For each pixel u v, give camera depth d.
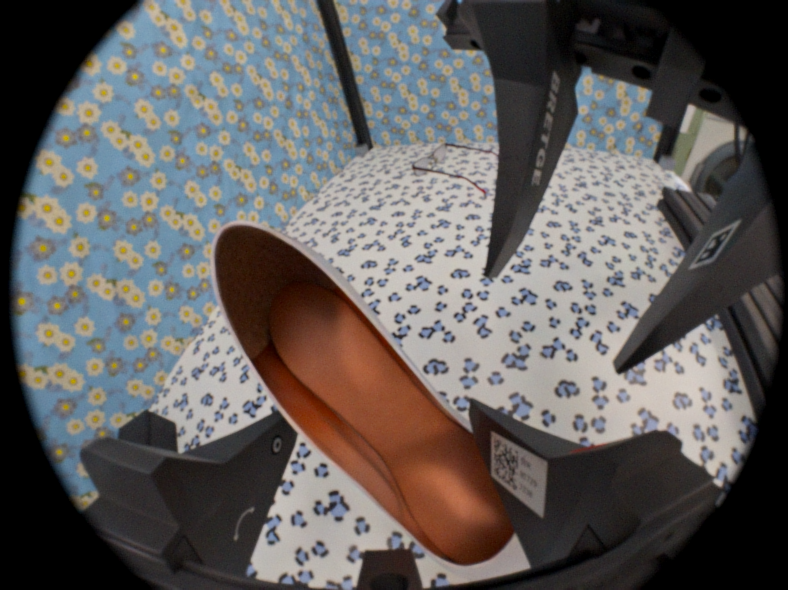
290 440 0.095
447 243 0.336
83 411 0.166
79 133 0.138
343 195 0.498
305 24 0.372
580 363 0.196
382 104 0.571
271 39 0.320
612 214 0.314
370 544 0.138
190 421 0.227
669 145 0.359
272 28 0.312
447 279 0.294
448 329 0.251
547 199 0.364
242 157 0.348
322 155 0.530
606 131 0.426
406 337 0.255
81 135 0.141
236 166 0.342
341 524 0.150
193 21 0.198
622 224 0.296
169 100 0.217
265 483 0.073
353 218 0.427
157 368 0.261
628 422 0.151
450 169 0.488
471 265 0.301
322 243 0.396
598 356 0.194
